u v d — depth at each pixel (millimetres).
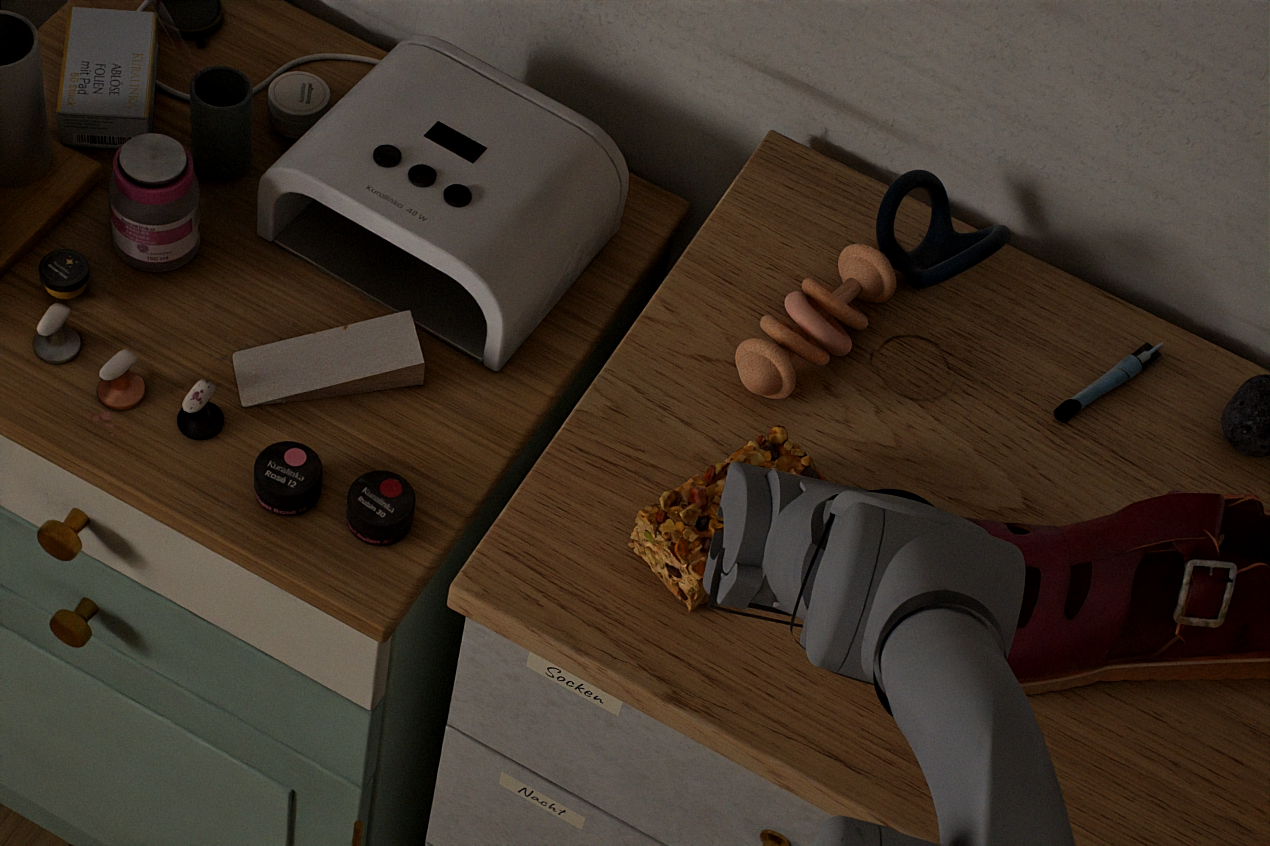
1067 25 1262
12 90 1315
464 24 1512
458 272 1320
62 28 1498
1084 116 1304
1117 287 1391
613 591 1171
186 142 1452
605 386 1256
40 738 1673
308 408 1335
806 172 1390
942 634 642
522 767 1300
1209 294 1357
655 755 1207
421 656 1406
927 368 1305
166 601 1394
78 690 1563
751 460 1196
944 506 1243
